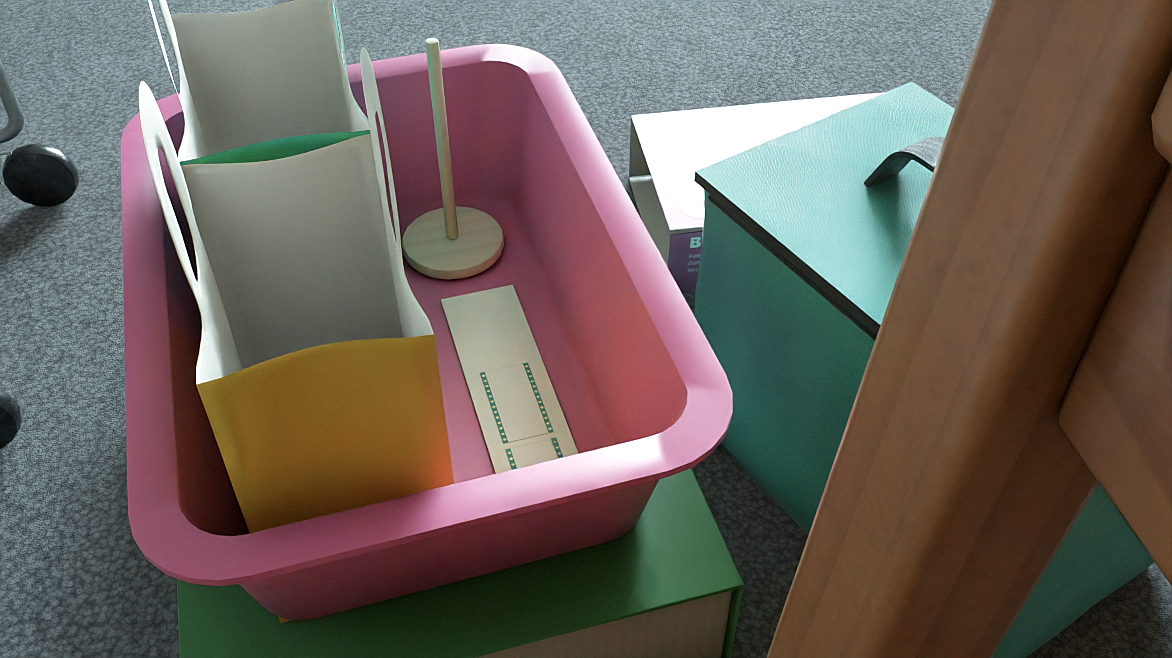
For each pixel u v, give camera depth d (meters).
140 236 0.534
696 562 0.509
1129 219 0.148
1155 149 0.140
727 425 0.450
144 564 0.595
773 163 0.561
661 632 0.517
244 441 0.405
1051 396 0.173
